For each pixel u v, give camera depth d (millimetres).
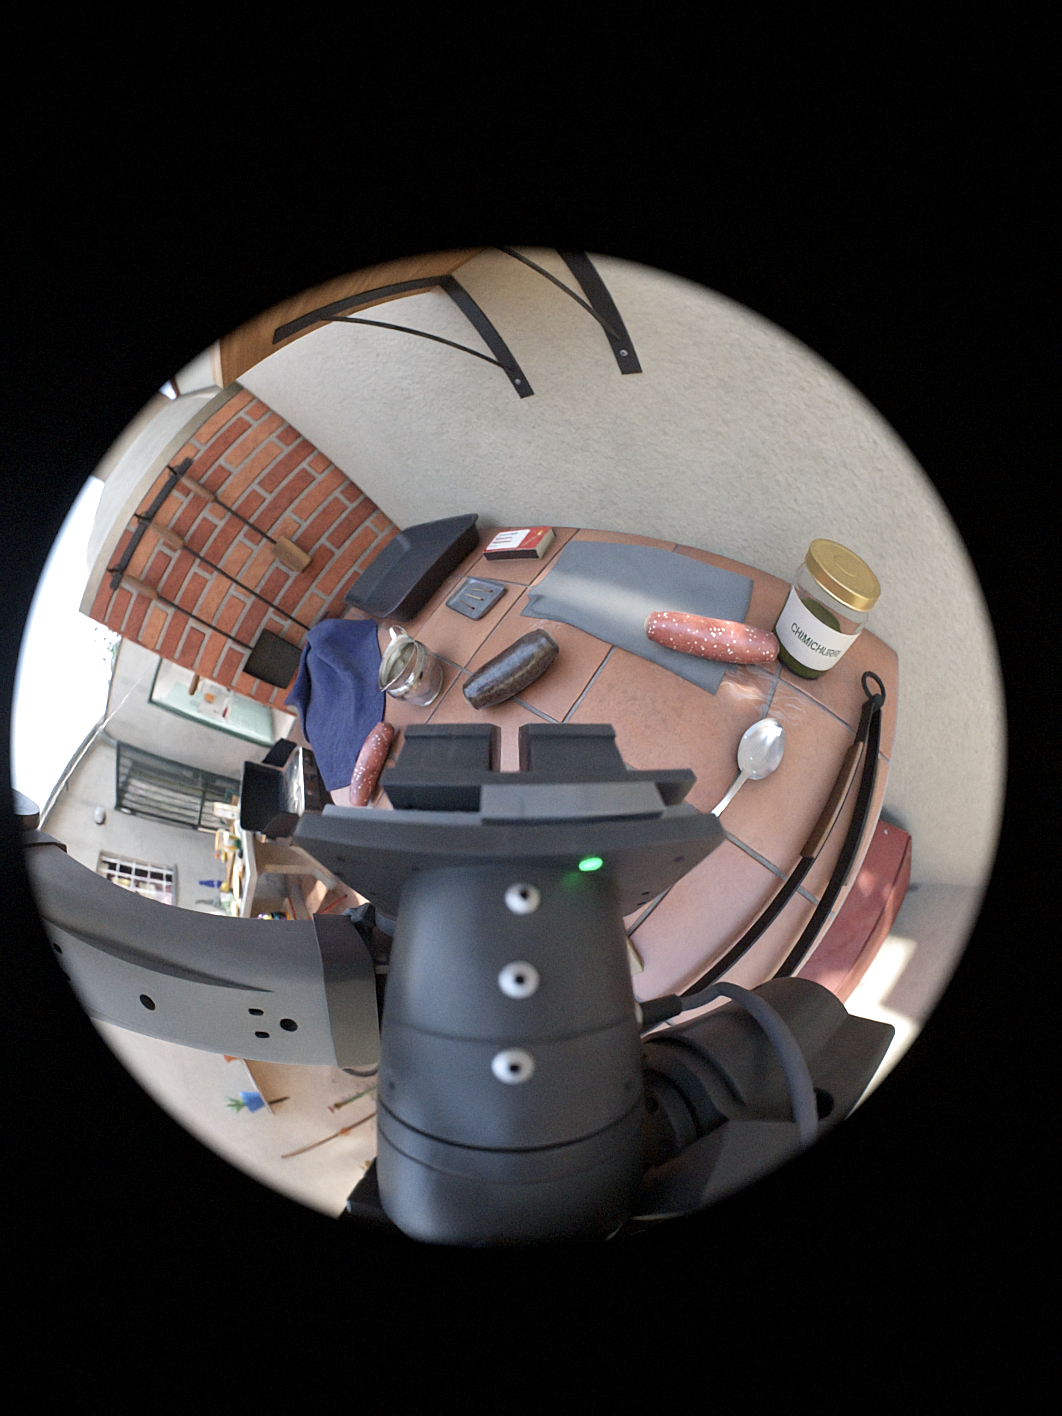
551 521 360
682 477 163
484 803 54
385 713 395
